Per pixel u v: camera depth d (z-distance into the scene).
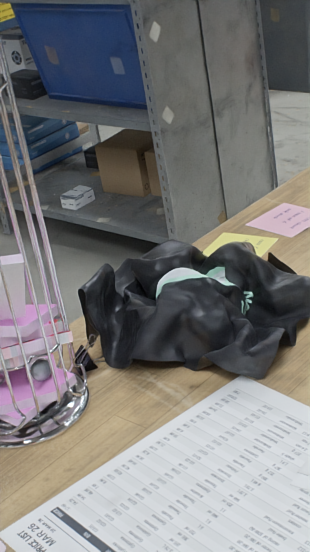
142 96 3.000
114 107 3.116
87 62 3.065
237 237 1.151
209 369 0.900
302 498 0.719
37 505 0.762
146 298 0.979
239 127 3.213
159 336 0.887
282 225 1.161
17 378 0.874
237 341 0.856
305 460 0.758
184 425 0.826
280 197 1.241
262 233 1.152
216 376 0.888
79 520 0.737
